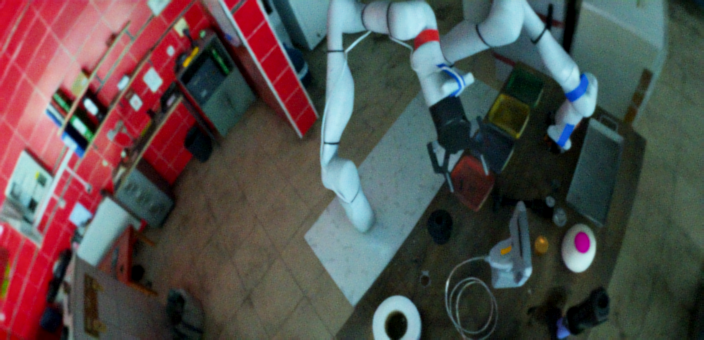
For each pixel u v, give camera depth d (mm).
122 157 2638
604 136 867
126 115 2596
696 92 1347
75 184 2329
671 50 1608
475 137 1052
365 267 1084
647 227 1267
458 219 979
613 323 1172
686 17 1629
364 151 2405
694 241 1036
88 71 2085
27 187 1777
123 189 2517
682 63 1506
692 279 966
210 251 2557
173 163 3269
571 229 752
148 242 2867
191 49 2790
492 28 638
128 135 2665
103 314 1498
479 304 829
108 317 1533
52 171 2053
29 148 1755
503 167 974
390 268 993
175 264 2675
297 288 2063
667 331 960
